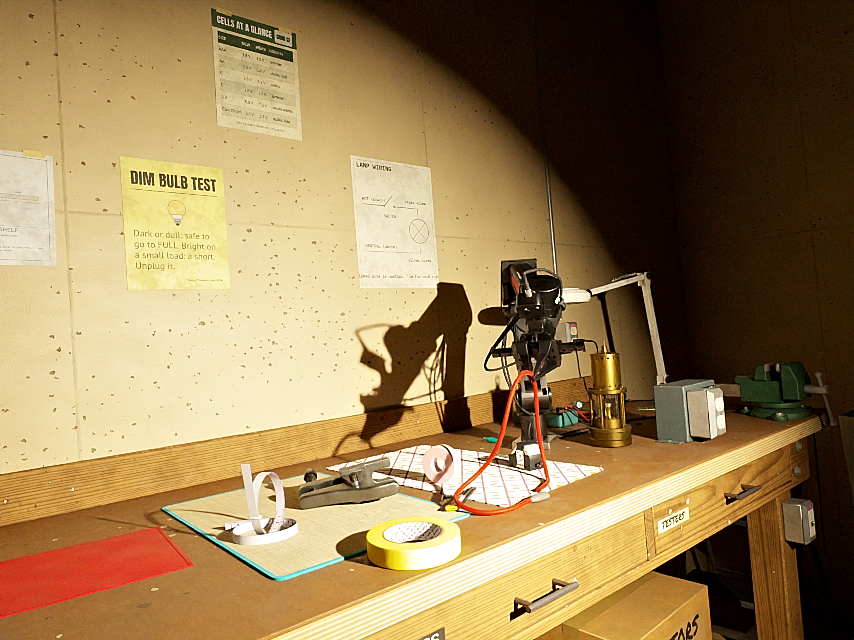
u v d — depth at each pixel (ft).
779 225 7.741
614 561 3.326
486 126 6.344
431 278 5.694
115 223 3.973
